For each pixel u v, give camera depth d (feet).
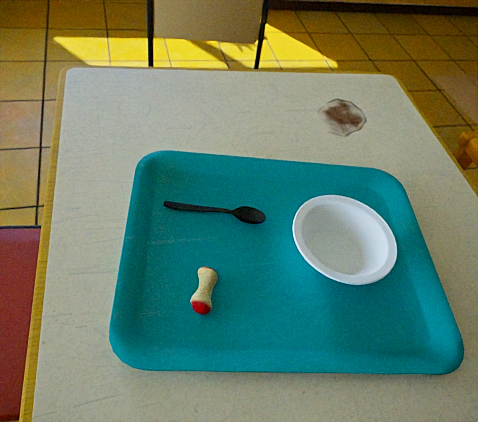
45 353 1.544
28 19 7.298
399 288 1.952
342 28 8.884
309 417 1.543
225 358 1.561
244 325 1.720
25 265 2.819
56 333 1.596
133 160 2.222
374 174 2.340
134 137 2.333
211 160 2.214
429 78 8.126
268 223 2.078
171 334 1.650
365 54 8.327
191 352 1.591
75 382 1.498
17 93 6.050
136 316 1.665
